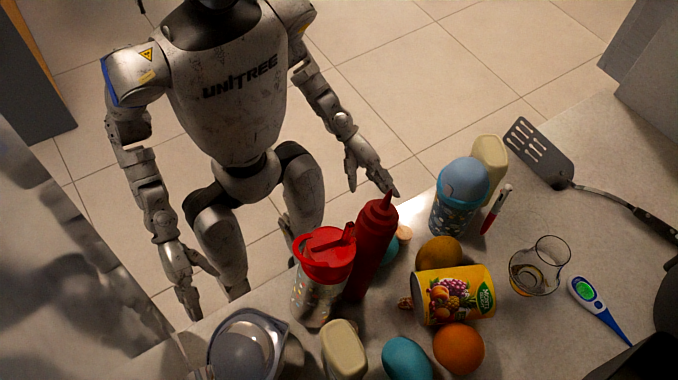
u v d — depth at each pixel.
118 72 0.734
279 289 0.772
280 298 0.764
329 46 2.393
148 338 0.481
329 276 0.626
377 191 1.955
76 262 0.347
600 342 0.739
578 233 0.837
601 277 0.795
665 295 0.715
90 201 1.902
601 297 0.764
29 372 0.179
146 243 1.813
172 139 2.070
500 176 0.741
